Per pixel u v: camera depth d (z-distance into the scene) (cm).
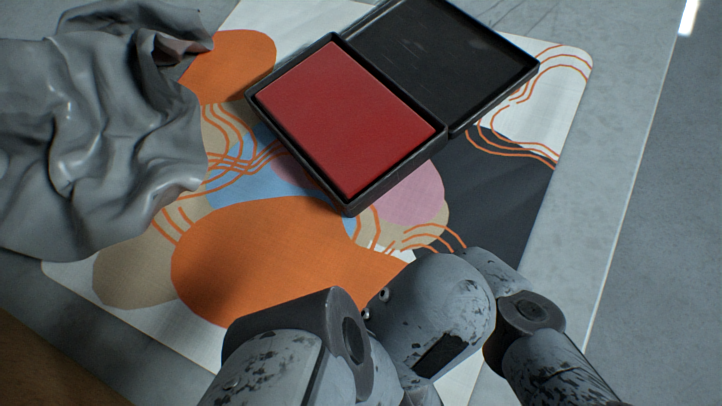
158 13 31.2
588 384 9.2
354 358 6.8
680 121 112.6
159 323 24.4
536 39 28.8
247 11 34.7
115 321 25.1
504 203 24.2
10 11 40.2
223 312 24.1
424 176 25.8
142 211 24.3
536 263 22.7
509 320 10.7
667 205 103.8
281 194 26.8
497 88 27.2
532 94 27.0
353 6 33.0
